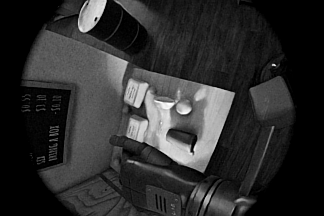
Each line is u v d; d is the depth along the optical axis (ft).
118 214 1.813
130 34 4.582
